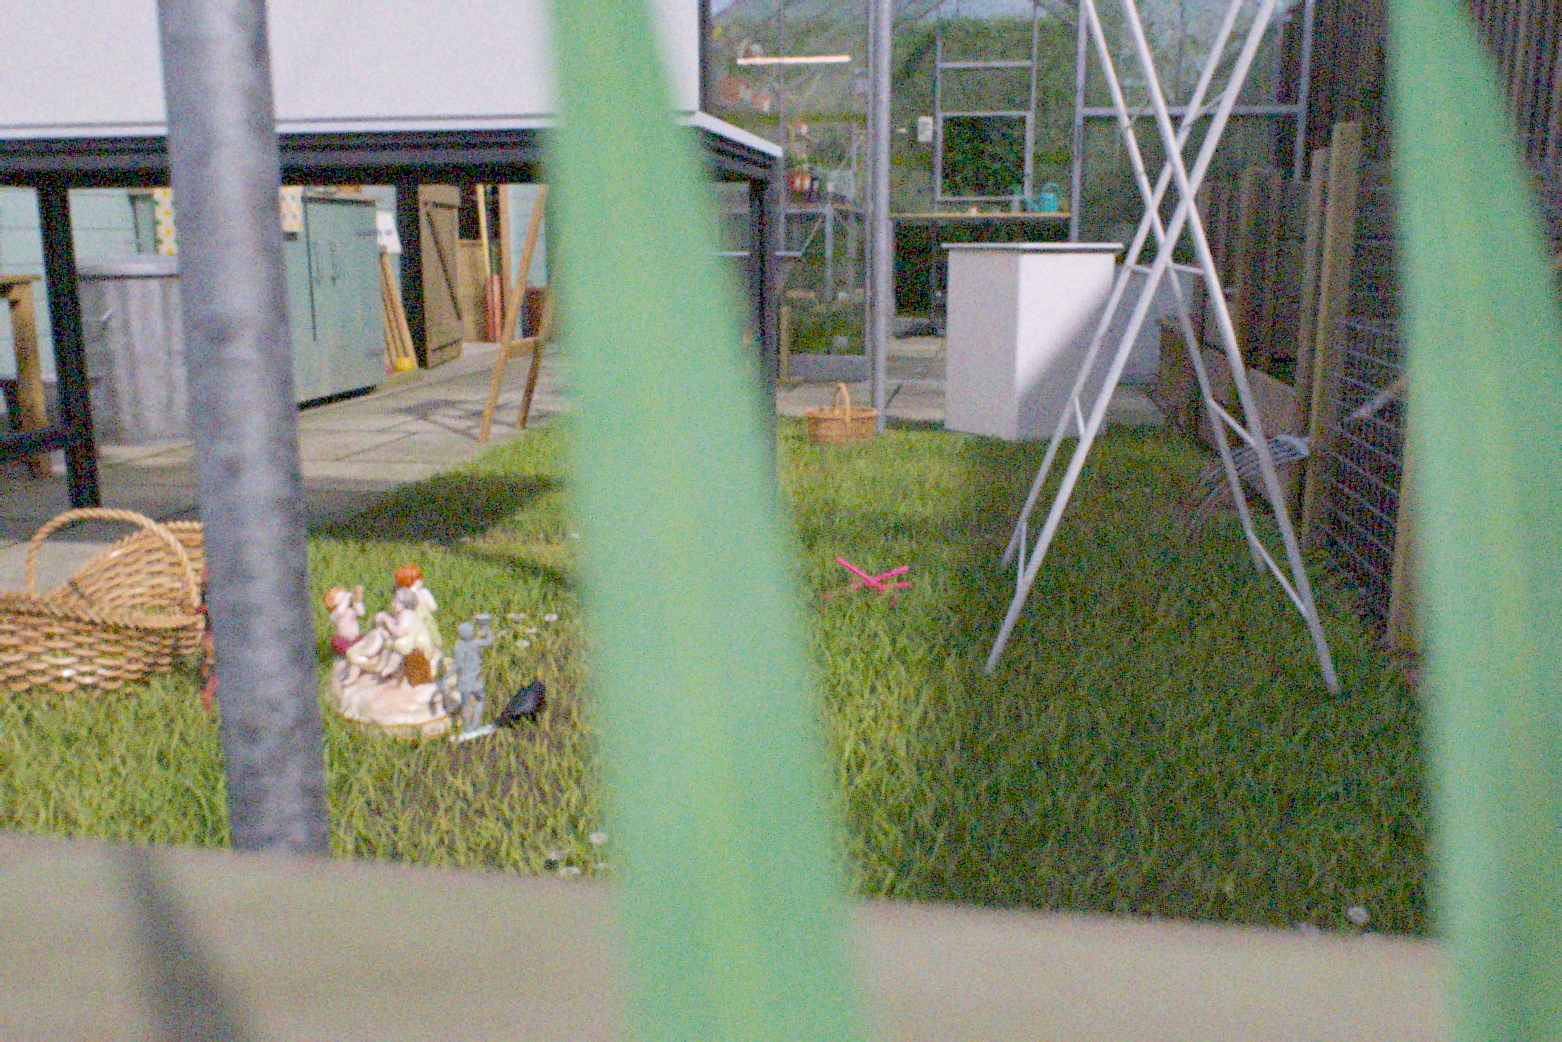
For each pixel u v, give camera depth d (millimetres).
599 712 94
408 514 3121
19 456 2828
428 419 4786
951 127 8993
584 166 113
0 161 2133
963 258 4043
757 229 2687
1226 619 2075
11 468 3764
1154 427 4370
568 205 110
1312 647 1965
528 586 2389
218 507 624
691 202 114
